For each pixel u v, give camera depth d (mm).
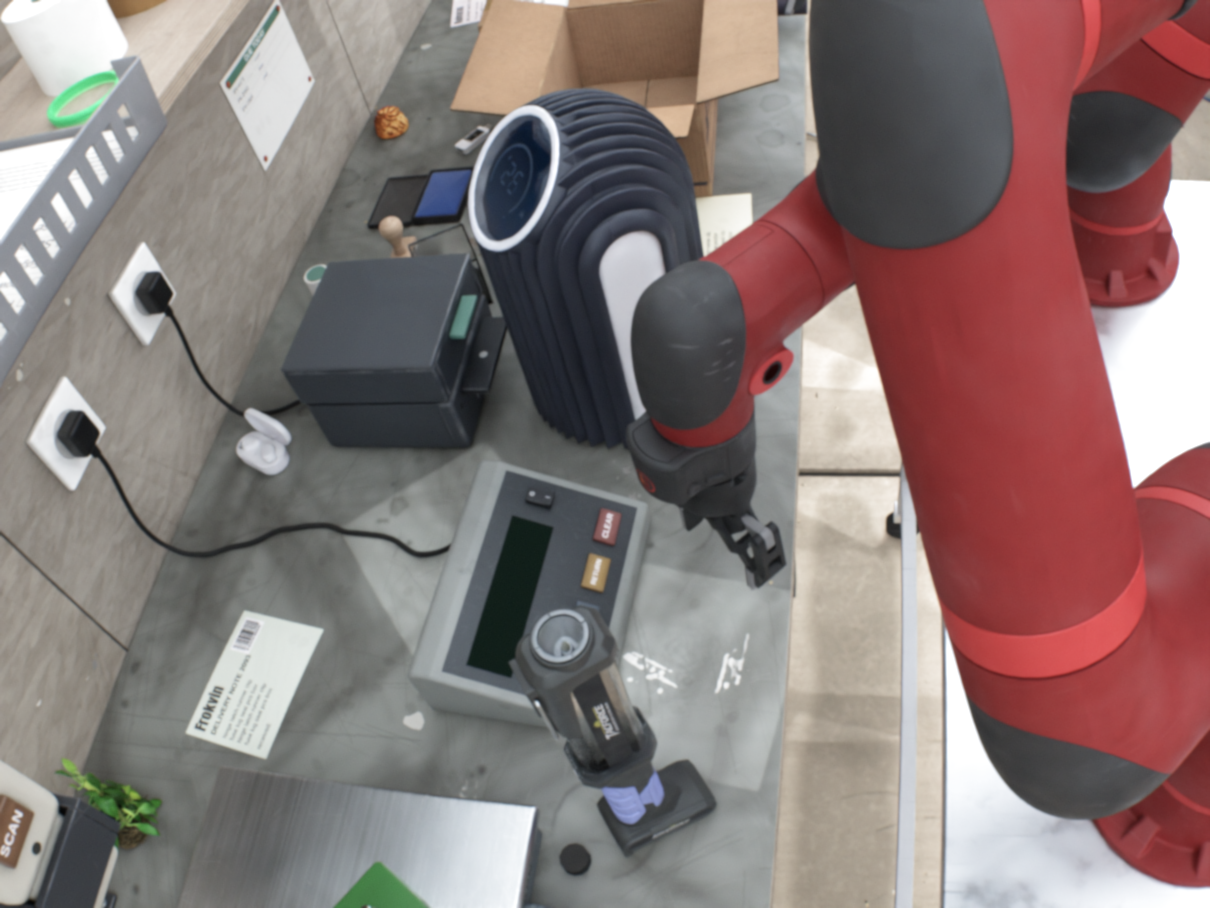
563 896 823
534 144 898
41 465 934
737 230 1286
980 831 816
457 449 1148
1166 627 499
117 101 634
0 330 573
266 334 1336
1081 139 833
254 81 1287
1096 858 778
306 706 979
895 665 1837
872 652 1862
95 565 1014
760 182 1340
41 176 685
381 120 1566
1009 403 375
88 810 471
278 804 854
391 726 950
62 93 761
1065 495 397
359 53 1590
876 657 1855
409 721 951
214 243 1225
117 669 1044
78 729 976
